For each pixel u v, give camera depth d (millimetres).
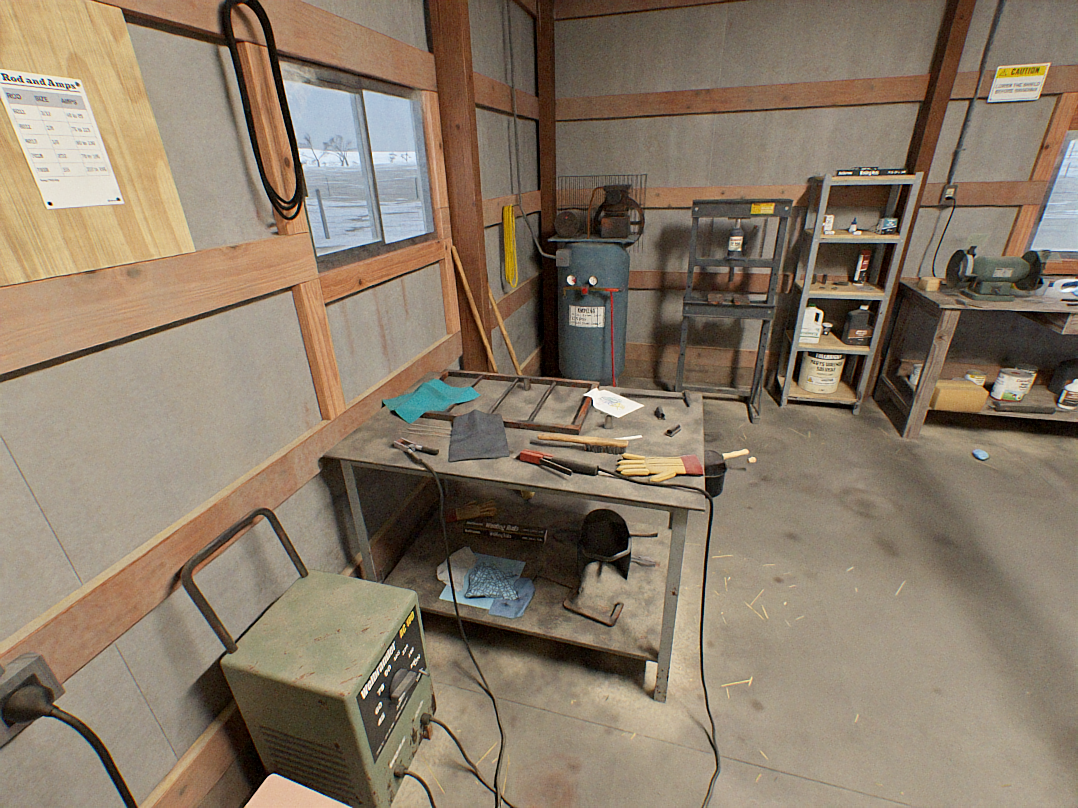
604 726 1658
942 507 2642
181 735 1314
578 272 3374
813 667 1831
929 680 1774
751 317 3453
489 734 1645
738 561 2325
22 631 948
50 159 903
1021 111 3028
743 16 3200
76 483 1026
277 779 964
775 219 3617
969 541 2404
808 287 3362
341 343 1791
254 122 1345
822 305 3765
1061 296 2996
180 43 1148
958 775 1500
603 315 3472
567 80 3614
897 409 3678
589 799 1469
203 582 1336
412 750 1466
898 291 3558
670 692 1759
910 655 1864
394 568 2066
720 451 3212
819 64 3195
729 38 3265
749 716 1675
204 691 1370
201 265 1204
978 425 3429
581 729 1652
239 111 1310
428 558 2114
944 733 1610
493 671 1850
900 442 3253
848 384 3815
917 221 3393
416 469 1552
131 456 1127
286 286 1467
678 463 1490
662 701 1723
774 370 4020
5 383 903
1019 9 2856
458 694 1773
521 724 1672
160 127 1122
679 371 3766
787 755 1563
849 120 3270
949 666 1820
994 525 2503
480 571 2000
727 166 3563
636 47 3421
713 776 1508
